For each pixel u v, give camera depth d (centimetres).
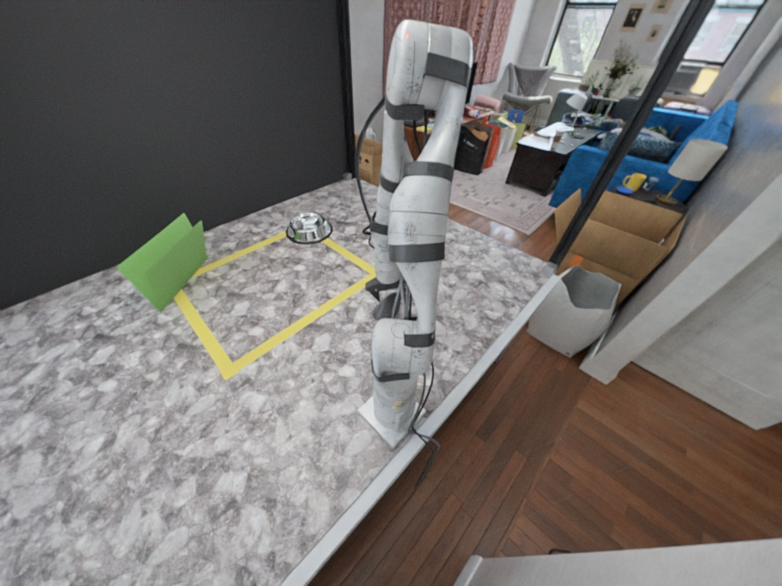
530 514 112.6
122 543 52.8
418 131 305.8
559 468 124.2
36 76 75.5
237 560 51.5
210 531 54.4
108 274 108.1
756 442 131.4
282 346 85.2
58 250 97.3
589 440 132.5
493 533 108.4
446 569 101.1
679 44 62.8
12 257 90.1
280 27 109.1
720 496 116.3
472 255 118.0
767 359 119.1
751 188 94.2
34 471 61.0
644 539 106.8
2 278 90.8
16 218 86.4
